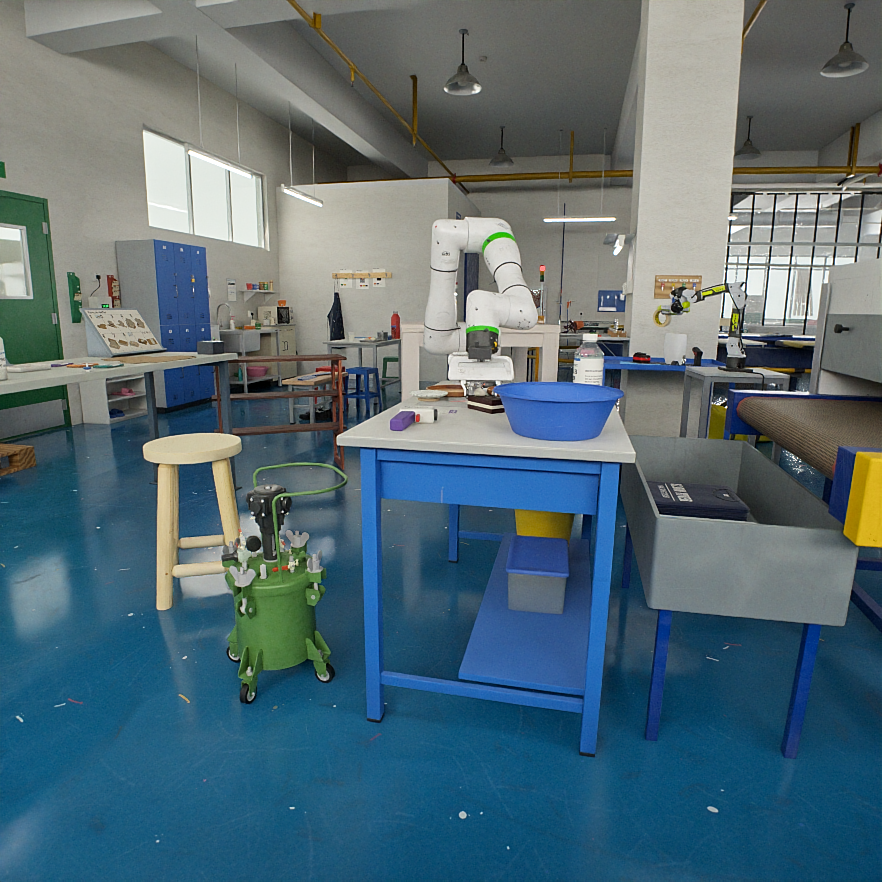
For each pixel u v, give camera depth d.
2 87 4.732
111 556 2.682
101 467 4.202
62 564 2.586
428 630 2.094
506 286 1.904
